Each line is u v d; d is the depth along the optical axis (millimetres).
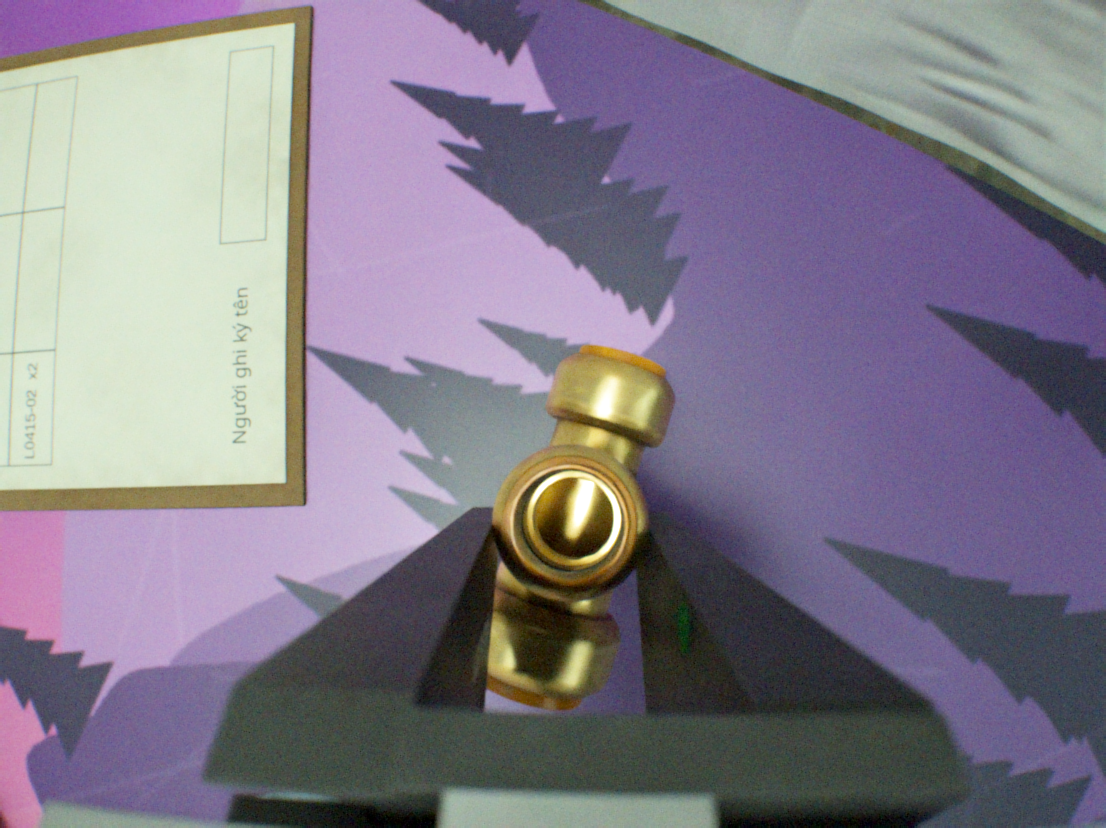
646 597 139
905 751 55
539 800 53
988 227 261
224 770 58
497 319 271
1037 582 246
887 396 257
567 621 155
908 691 65
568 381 167
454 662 90
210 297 277
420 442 269
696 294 266
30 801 266
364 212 280
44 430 277
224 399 272
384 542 266
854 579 251
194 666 266
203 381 274
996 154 255
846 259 264
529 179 276
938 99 243
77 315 282
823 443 257
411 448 269
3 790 267
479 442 267
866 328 260
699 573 107
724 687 74
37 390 280
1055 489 249
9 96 296
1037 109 223
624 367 163
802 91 1041
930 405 255
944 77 231
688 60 277
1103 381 251
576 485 188
